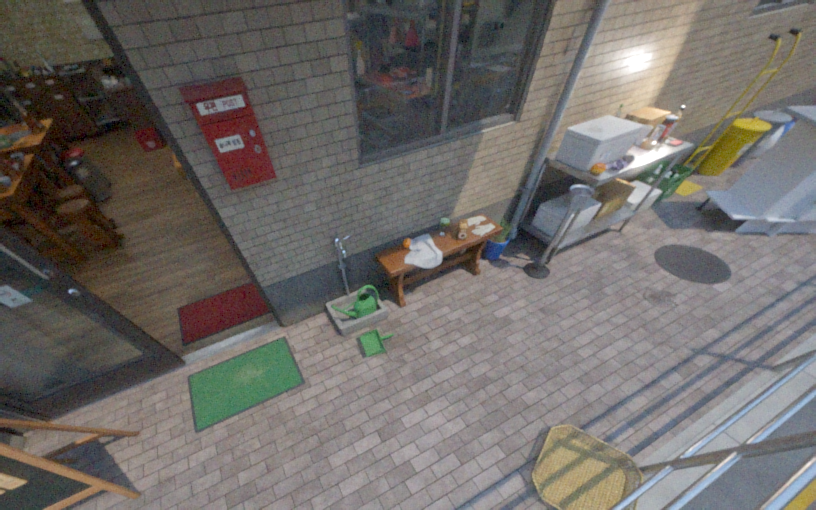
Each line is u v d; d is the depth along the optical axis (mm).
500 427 1723
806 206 2384
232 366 2092
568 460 1585
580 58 1650
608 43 1736
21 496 1271
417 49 4343
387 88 2739
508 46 3455
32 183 2768
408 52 4443
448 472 1592
